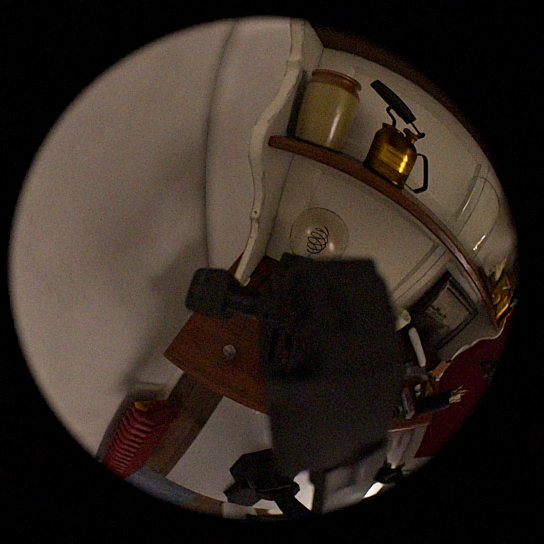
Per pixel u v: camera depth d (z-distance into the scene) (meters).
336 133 0.164
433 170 0.163
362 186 0.280
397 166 0.143
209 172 0.458
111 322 0.324
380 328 0.062
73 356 0.168
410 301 0.397
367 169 0.170
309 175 0.319
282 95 0.143
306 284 0.079
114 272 0.303
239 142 0.356
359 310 0.066
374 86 0.080
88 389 0.195
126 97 0.088
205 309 0.148
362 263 0.082
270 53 0.124
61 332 0.139
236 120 0.309
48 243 0.096
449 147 0.095
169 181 0.352
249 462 0.229
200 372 0.298
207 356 0.325
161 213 0.386
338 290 0.070
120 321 0.363
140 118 0.158
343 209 0.344
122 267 0.326
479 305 0.195
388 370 0.052
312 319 0.073
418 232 0.272
